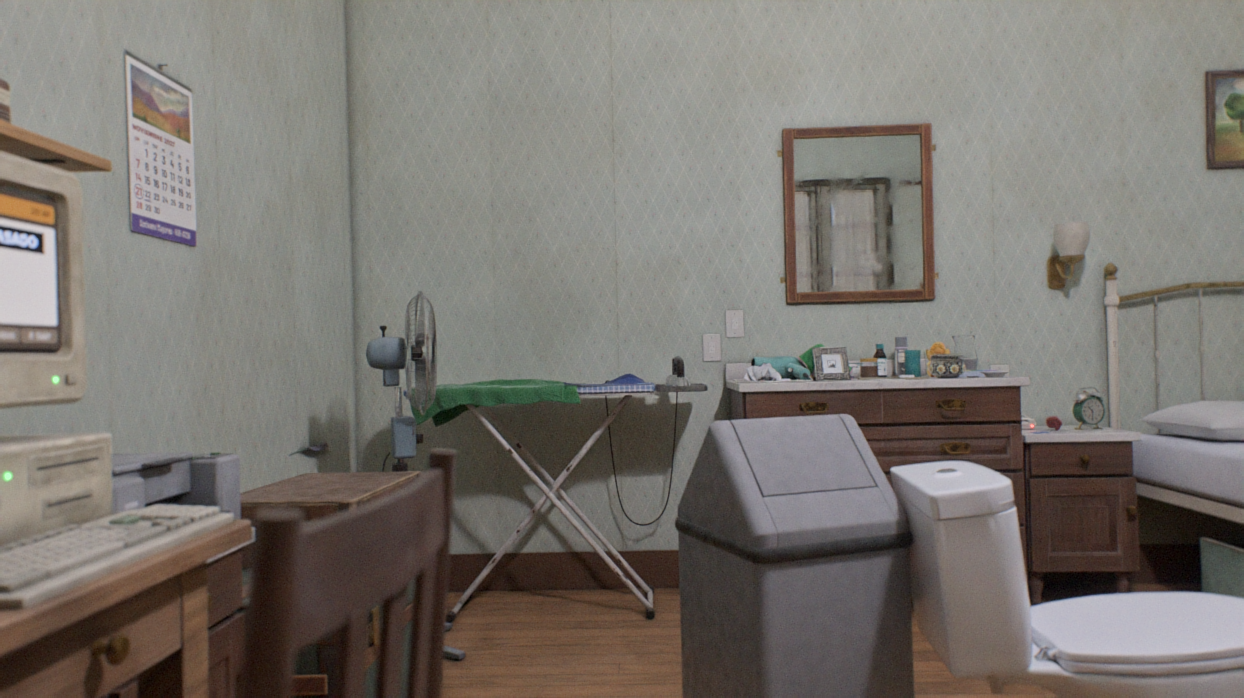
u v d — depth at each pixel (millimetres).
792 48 3676
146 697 1168
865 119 3665
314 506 2086
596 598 3547
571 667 2766
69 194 1211
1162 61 3630
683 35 3690
